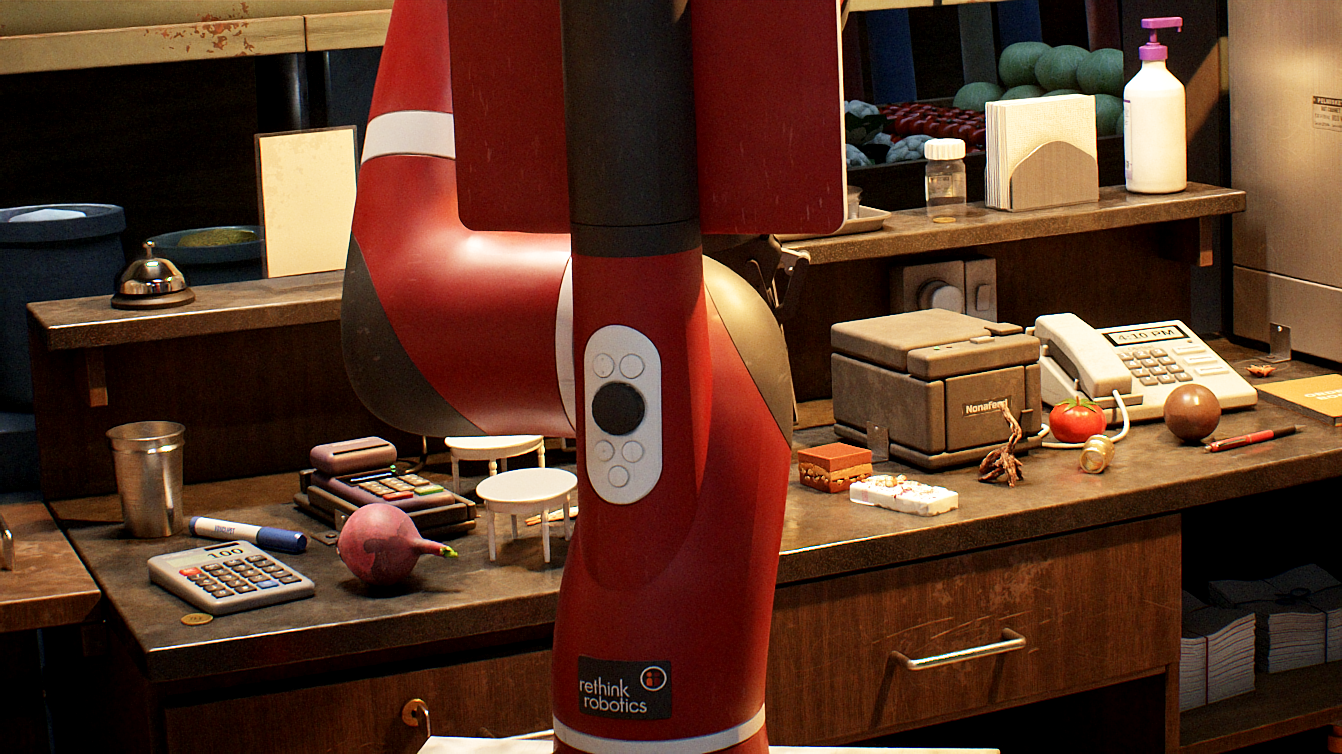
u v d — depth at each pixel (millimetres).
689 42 1490
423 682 2034
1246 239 2901
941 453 2411
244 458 2499
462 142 1558
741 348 1536
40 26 2536
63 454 2420
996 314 2819
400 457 2561
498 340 1562
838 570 2185
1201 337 2994
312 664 2013
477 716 2056
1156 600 2339
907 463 2455
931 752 1676
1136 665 2335
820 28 1481
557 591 2074
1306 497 2862
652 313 1474
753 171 1500
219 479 2486
